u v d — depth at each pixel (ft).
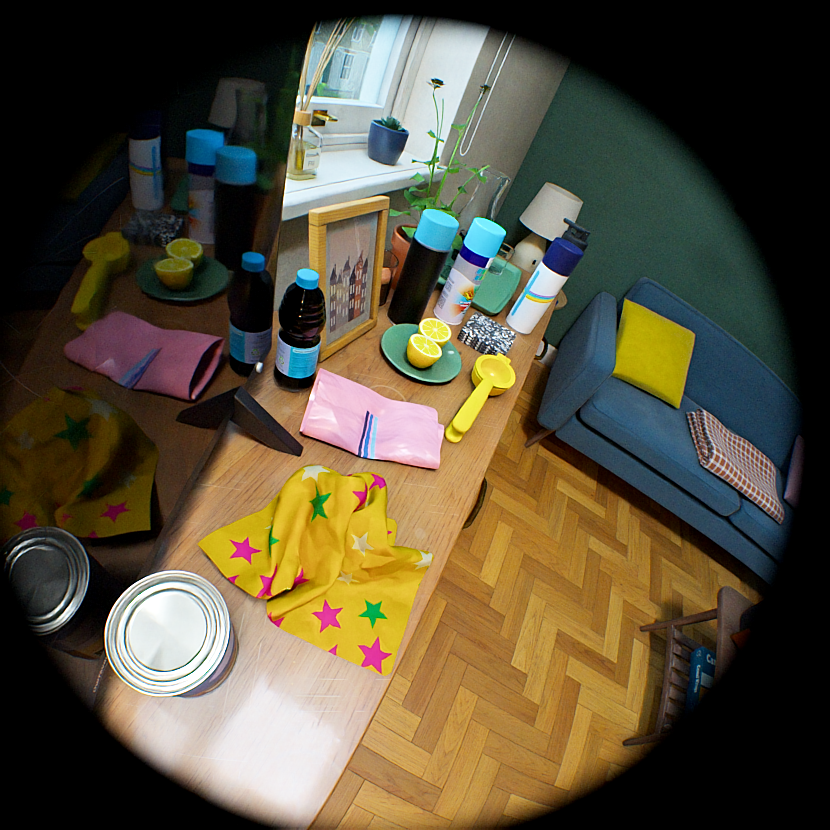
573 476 5.750
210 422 1.059
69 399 0.453
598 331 4.890
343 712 0.955
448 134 2.668
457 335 2.348
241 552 1.046
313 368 1.574
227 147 0.634
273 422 1.350
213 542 1.025
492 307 2.724
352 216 1.492
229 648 0.751
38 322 0.358
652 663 4.061
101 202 0.389
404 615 1.160
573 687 3.649
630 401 4.924
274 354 1.749
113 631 0.633
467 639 3.700
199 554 1.105
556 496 5.363
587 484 5.735
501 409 2.006
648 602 4.635
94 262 0.420
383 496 1.164
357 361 1.898
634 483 5.082
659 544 5.389
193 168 0.557
